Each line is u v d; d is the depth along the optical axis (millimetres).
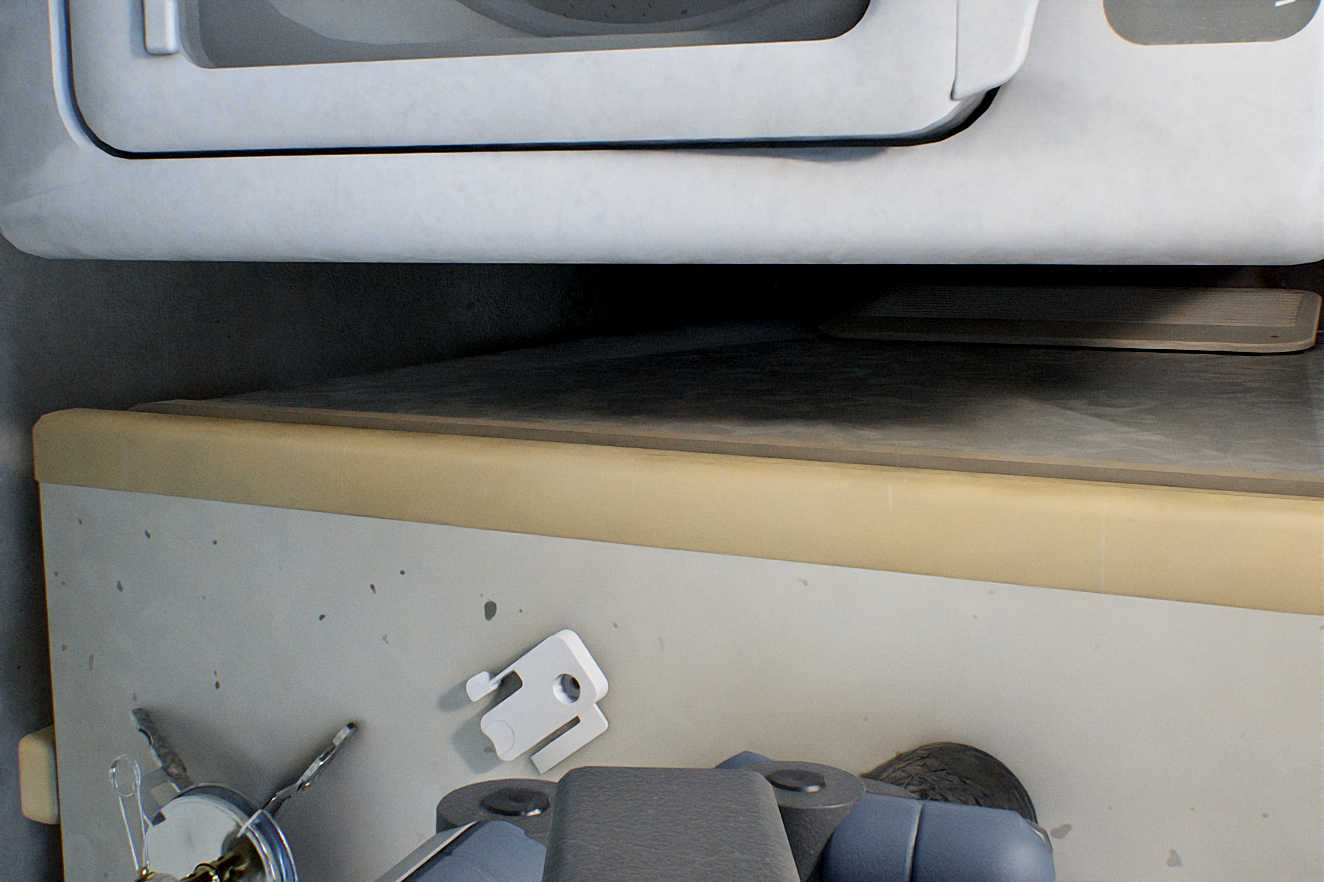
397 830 657
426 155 526
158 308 964
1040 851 159
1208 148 467
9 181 608
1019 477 540
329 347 1129
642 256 522
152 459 694
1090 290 1350
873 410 744
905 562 535
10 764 875
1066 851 524
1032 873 156
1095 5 470
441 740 640
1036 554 514
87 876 752
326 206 540
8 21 594
